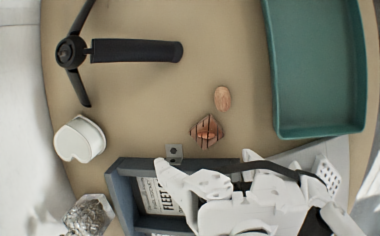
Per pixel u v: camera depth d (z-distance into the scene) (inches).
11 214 7.90
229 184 4.83
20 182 9.16
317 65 8.27
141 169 10.40
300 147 9.72
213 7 8.41
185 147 11.01
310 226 5.35
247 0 8.01
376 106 8.20
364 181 44.85
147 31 9.28
